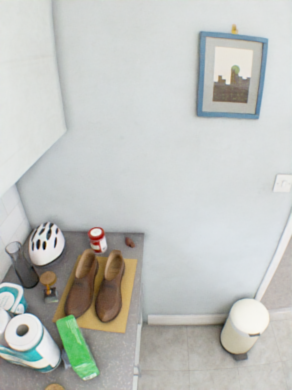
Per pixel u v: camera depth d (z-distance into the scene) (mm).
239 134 877
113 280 844
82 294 821
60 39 714
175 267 1302
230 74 746
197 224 1127
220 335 1517
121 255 973
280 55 698
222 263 1271
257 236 1154
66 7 650
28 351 514
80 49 735
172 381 1286
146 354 1453
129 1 641
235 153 921
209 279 1352
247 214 1082
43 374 603
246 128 862
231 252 1222
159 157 950
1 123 484
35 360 546
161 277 1356
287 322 1551
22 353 513
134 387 1023
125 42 720
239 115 819
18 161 568
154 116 861
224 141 897
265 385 1185
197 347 1478
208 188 1016
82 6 650
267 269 1288
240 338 1272
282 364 1284
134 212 1106
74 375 610
